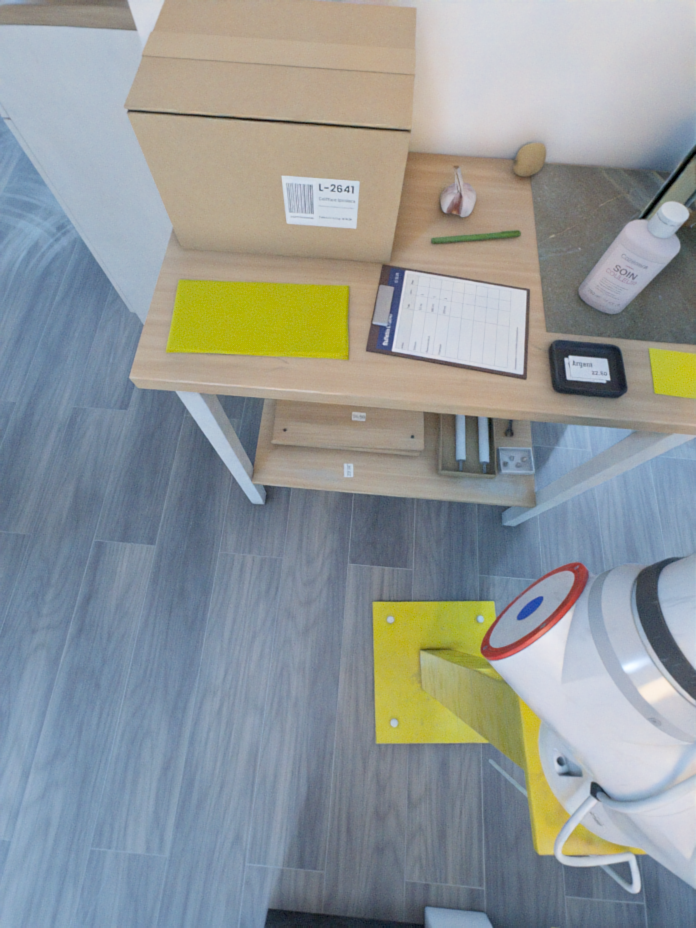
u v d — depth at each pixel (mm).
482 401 575
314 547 1302
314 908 1016
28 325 1555
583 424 593
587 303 627
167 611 1234
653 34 568
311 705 1159
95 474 1369
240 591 1256
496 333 608
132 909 1010
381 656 1191
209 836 1059
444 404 575
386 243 615
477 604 1241
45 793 1084
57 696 1157
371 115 470
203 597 1249
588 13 556
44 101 843
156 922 1003
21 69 793
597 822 400
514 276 647
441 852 1055
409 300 625
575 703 298
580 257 660
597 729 295
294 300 622
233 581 1265
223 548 1297
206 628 1221
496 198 701
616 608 280
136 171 966
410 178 714
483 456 1122
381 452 1137
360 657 1201
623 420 571
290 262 649
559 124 681
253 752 1120
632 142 697
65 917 1003
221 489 1358
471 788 1100
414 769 1113
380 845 1058
